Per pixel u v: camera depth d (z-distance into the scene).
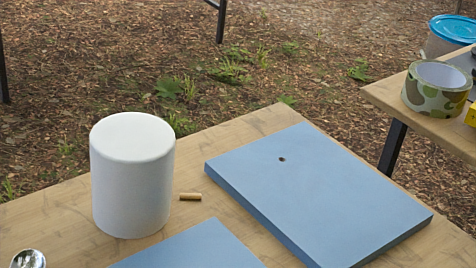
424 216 0.808
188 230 0.743
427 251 0.780
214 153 0.904
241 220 0.792
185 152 0.899
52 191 0.802
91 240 0.738
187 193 0.814
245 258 0.715
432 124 1.030
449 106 1.034
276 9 3.199
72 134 2.141
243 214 0.802
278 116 1.003
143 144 0.698
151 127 0.727
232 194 0.825
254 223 0.790
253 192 0.813
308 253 0.732
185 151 0.901
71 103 2.298
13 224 0.746
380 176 0.869
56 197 0.793
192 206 0.805
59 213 0.770
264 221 0.783
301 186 0.833
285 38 2.927
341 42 2.958
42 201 0.784
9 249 0.713
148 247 0.714
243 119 0.985
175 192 0.824
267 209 0.788
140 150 0.689
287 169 0.861
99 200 0.727
